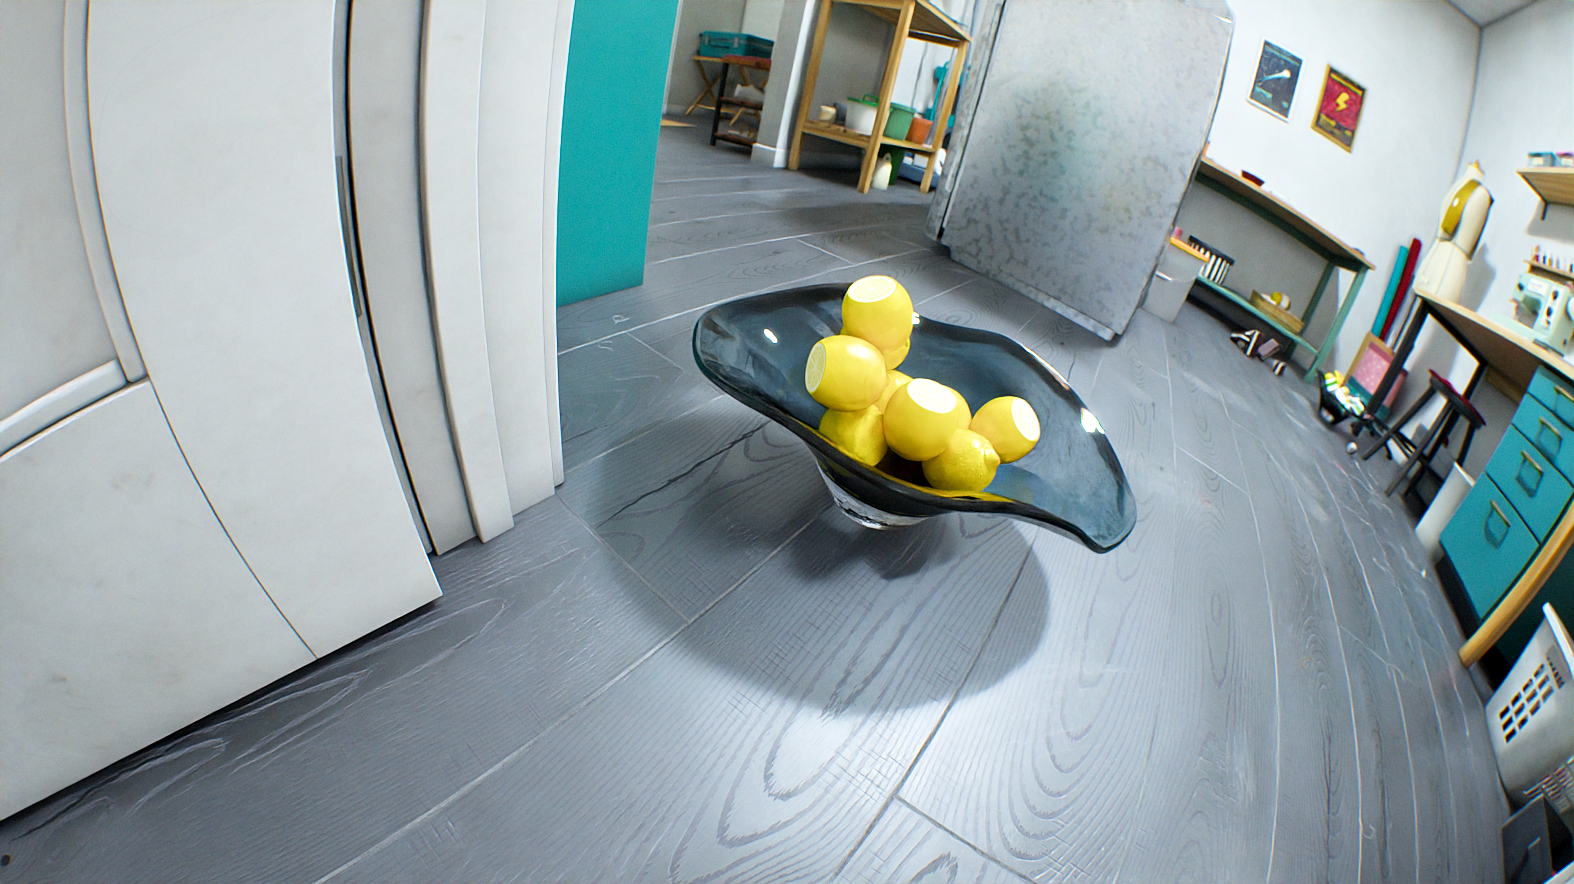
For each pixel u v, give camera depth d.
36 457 0.076
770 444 0.567
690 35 3.514
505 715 0.286
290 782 0.195
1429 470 0.797
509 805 0.240
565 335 0.674
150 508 0.139
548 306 0.354
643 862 0.232
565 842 0.231
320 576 0.241
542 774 0.262
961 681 0.368
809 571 0.437
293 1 0.103
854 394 0.406
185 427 0.146
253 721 0.212
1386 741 0.274
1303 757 0.288
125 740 0.128
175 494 0.150
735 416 0.596
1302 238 1.876
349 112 0.178
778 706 0.333
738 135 2.372
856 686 0.355
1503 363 0.556
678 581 0.405
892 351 0.447
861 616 0.407
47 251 0.064
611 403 0.573
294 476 0.206
